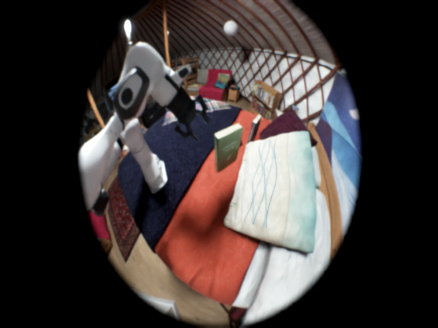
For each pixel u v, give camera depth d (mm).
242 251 304
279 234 191
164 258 248
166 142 687
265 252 284
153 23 755
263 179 334
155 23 799
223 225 388
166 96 186
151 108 1353
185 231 351
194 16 966
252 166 417
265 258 264
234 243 331
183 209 421
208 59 2964
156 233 302
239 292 169
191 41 2109
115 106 88
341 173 202
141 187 438
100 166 82
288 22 316
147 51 99
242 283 197
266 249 294
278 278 119
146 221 326
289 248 155
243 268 248
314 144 286
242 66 2343
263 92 1693
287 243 160
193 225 378
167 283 363
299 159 257
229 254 299
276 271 144
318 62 381
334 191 220
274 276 134
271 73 1568
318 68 407
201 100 284
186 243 314
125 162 533
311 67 535
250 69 2186
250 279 208
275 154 350
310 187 187
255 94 2005
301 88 873
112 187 836
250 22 786
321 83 434
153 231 303
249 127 847
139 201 381
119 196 803
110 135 129
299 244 129
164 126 826
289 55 888
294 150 292
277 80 1416
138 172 498
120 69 1338
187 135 305
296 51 641
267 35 880
